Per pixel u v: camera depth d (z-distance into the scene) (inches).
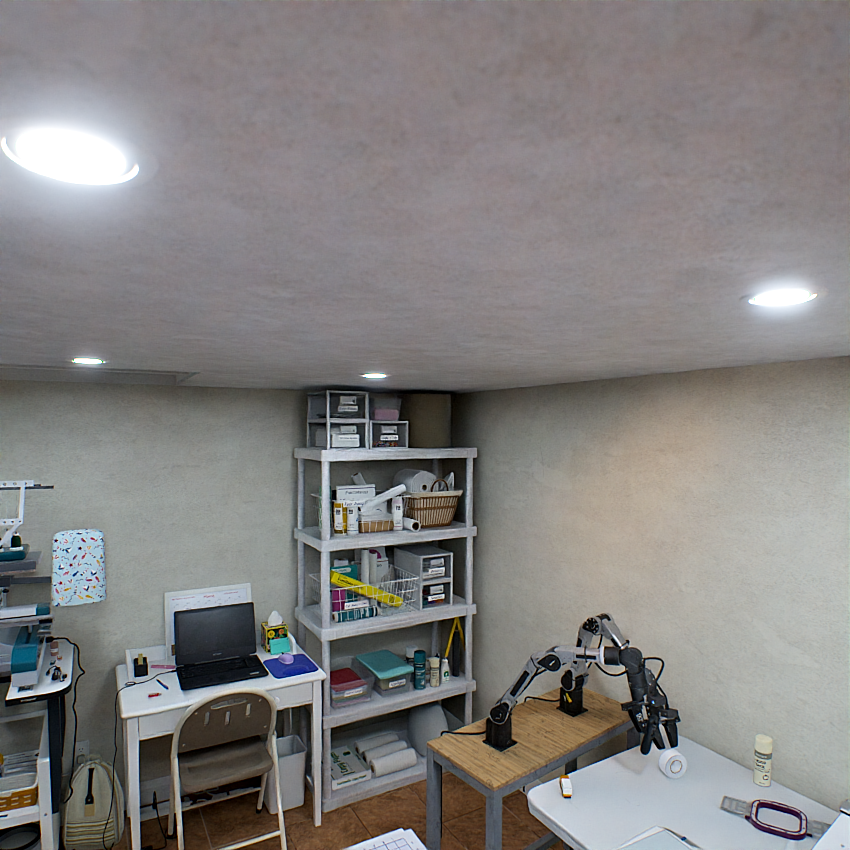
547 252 28.93
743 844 60.52
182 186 20.93
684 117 16.13
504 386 116.99
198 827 105.33
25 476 102.45
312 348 63.21
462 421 137.72
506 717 78.34
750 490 77.11
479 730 84.05
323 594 111.30
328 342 58.91
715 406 81.63
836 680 67.35
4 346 60.40
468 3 11.81
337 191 21.54
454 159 18.95
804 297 37.53
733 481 79.24
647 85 14.63
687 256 29.29
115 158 18.49
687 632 85.29
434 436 125.00
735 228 25.07
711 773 74.04
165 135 17.21
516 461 120.31
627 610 95.11
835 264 30.14
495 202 22.57
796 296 37.30
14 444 101.61
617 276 33.32
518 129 16.98
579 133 17.17
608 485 98.85
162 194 21.62
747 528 77.44
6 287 35.34
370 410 120.90
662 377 89.39
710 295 37.69
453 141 17.74
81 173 19.53
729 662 79.40
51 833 83.70
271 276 33.54
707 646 82.39
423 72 14.22
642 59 13.57
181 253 29.00
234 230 25.71
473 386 117.20
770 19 12.02
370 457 115.23
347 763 120.47
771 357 68.96
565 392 107.90
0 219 23.80
